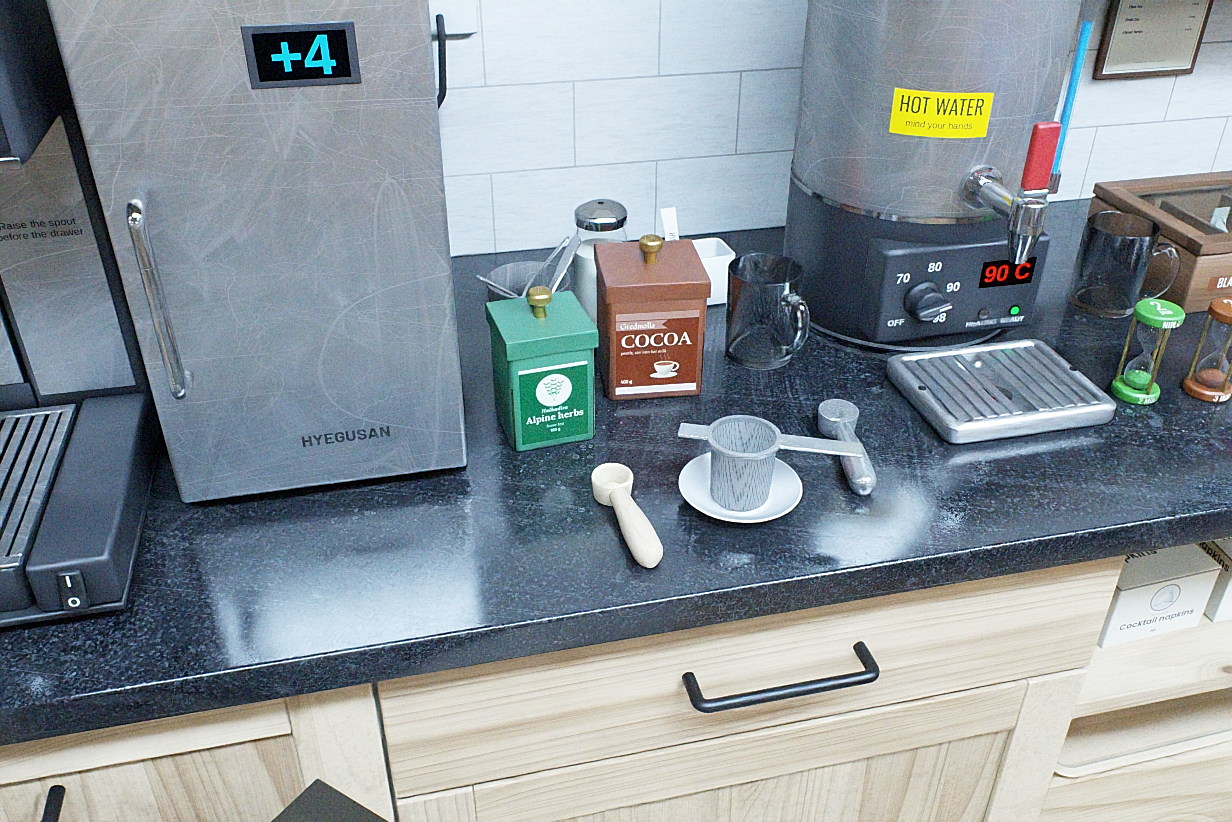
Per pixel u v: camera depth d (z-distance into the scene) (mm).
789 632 867
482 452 933
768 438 857
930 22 918
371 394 831
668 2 1184
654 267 971
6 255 818
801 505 871
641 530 806
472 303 1177
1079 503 876
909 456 932
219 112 695
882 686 932
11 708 688
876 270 1027
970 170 982
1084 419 962
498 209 1264
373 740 820
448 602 771
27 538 739
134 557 786
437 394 845
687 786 942
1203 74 1396
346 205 747
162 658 723
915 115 961
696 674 867
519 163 1240
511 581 791
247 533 837
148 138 693
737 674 879
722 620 800
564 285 1056
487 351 1086
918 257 1012
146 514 856
